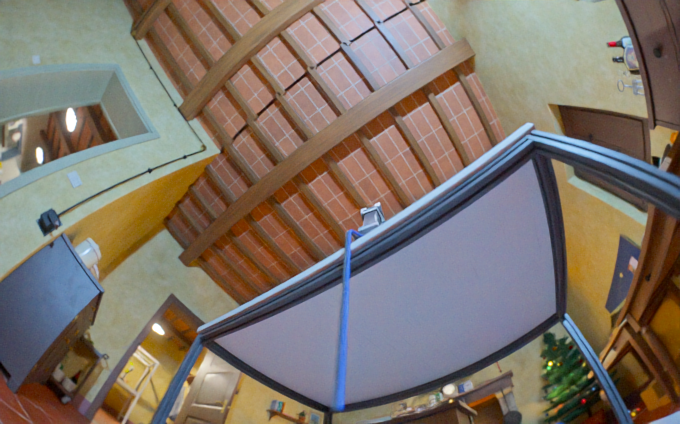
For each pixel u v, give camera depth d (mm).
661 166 238
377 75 2166
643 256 345
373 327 644
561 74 938
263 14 1932
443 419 692
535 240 504
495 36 1331
